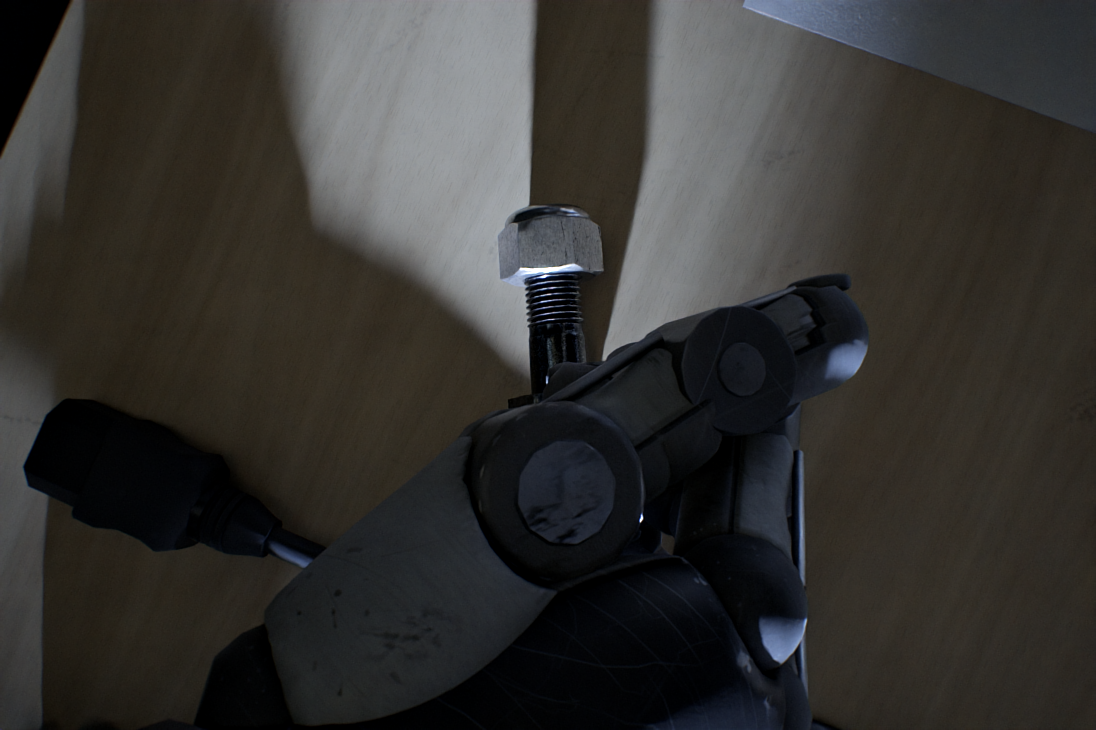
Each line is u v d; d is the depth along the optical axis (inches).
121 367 9.73
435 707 4.05
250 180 9.79
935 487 8.98
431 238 9.59
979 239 9.15
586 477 4.63
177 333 9.71
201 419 9.61
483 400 9.40
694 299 9.32
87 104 10.01
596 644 4.29
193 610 9.44
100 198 9.91
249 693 4.14
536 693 4.13
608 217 9.46
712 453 5.19
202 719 4.19
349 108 9.78
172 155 9.89
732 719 4.51
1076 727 8.69
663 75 9.54
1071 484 8.88
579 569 4.60
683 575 4.65
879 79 9.36
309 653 4.11
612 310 9.37
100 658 9.48
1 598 9.61
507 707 4.08
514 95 9.65
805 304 5.45
